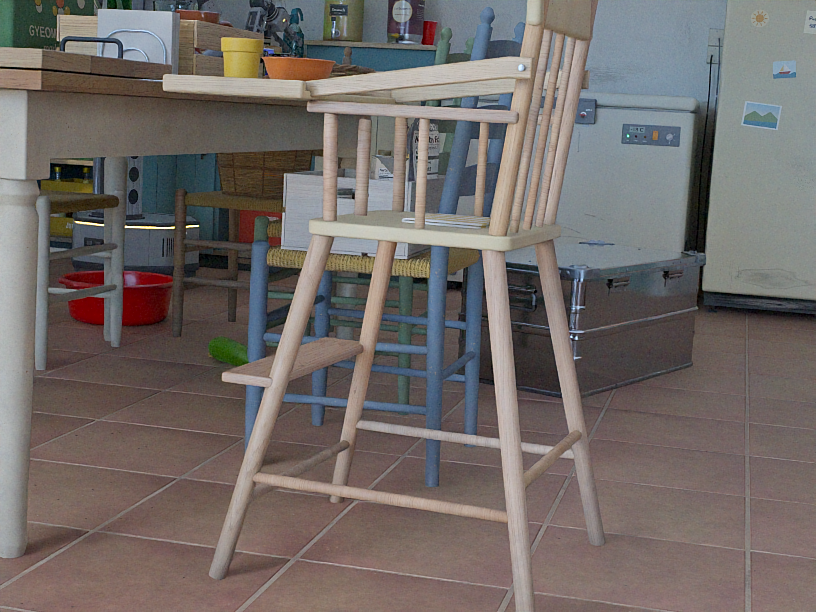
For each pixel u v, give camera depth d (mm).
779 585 2168
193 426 3014
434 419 2610
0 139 1988
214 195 4084
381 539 2289
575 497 2614
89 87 2040
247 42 2042
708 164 5860
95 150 2209
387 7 6127
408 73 1914
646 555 2283
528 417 3297
